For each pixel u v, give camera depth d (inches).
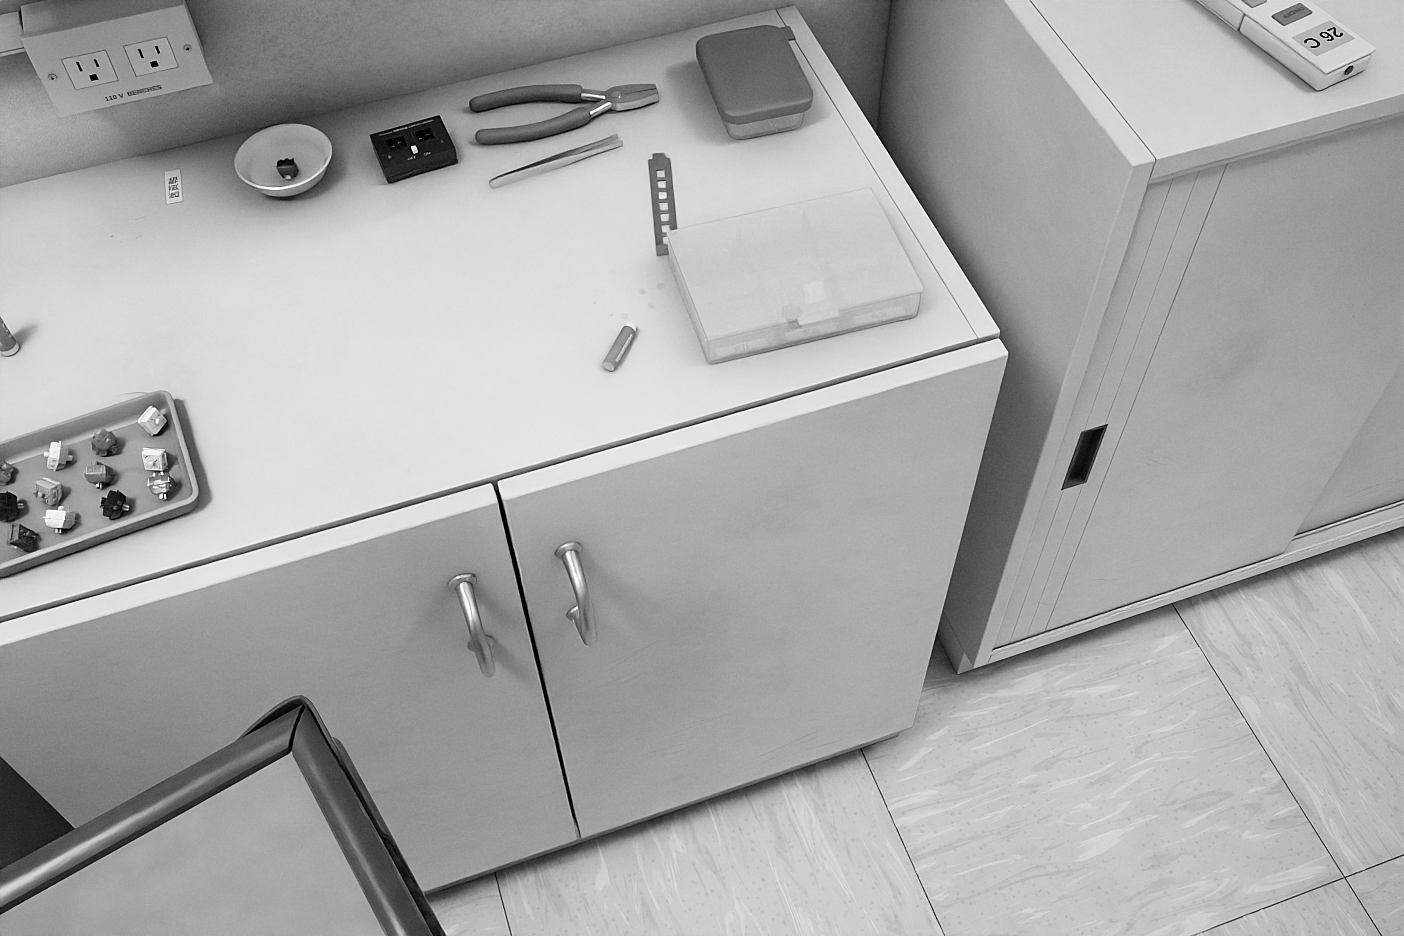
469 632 40.62
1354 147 42.74
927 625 54.39
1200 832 62.38
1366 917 60.06
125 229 44.64
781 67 46.80
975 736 65.25
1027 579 59.47
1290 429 56.65
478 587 41.49
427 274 43.28
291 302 42.68
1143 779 63.89
